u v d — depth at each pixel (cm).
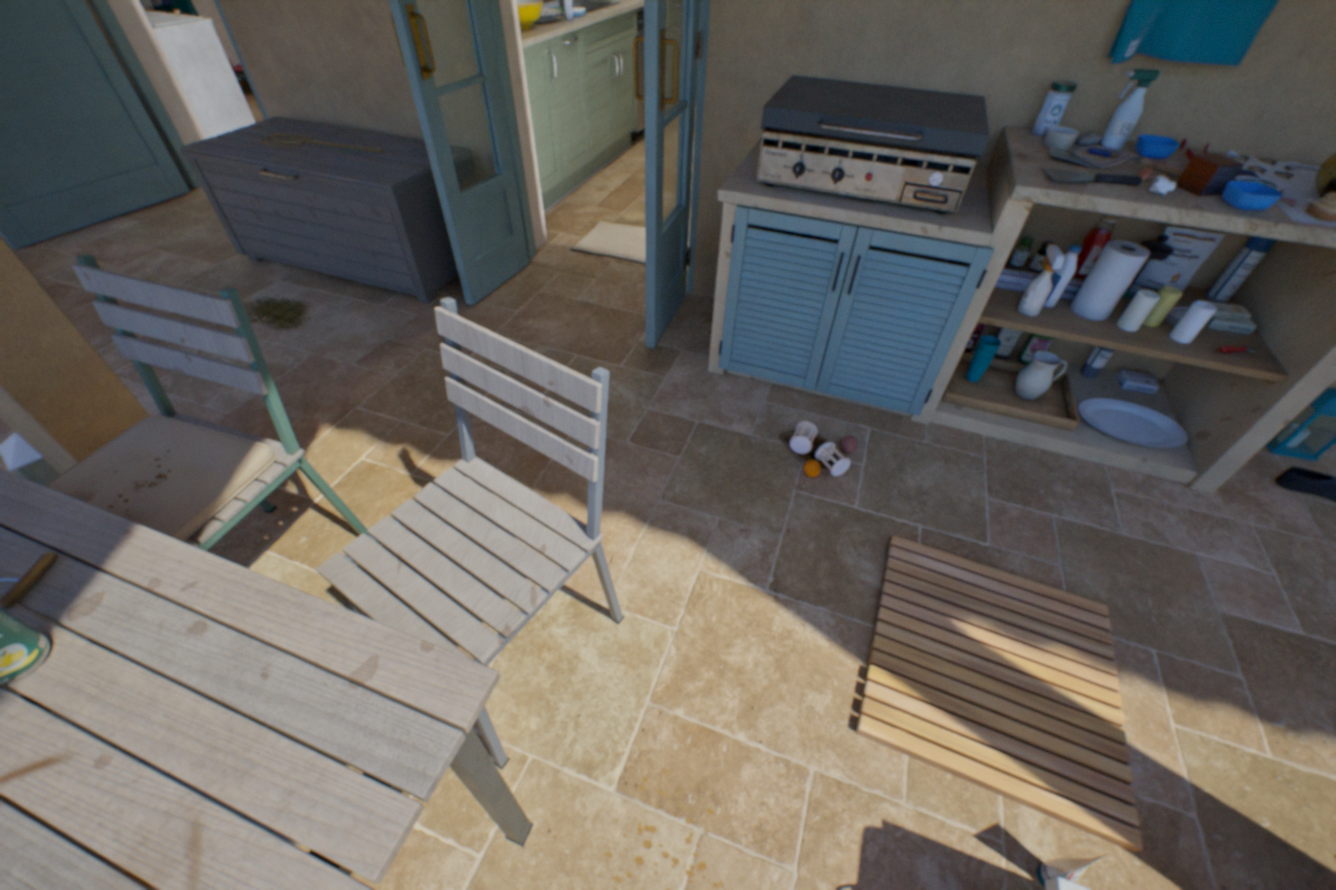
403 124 276.7
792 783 129.0
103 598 77.3
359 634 74.6
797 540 177.4
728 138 228.9
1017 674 145.3
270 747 64.7
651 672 146.4
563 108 328.9
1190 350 176.3
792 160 175.9
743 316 213.2
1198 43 161.9
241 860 57.2
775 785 128.6
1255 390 179.7
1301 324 168.9
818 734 136.6
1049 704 140.0
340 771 63.1
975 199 182.7
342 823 59.7
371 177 235.1
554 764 130.6
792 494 191.0
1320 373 160.9
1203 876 118.6
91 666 70.7
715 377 235.4
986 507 189.2
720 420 216.4
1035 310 186.2
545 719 137.5
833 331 202.9
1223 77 169.1
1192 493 195.9
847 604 161.9
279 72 281.9
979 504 189.9
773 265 194.7
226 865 56.9
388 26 247.4
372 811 60.5
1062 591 163.1
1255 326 181.7
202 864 56.9
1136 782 131.0
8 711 66.7
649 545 174.6
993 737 134.2
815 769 131.3
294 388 223.4
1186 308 190.0
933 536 179.9
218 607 76.8
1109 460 203.2
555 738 134.5
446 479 131.7
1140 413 214.3
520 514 125.0
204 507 119.8
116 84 308.8
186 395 218.7
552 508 126.4
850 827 123.2
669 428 212.6
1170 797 129.0
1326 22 155.4
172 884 55.7
